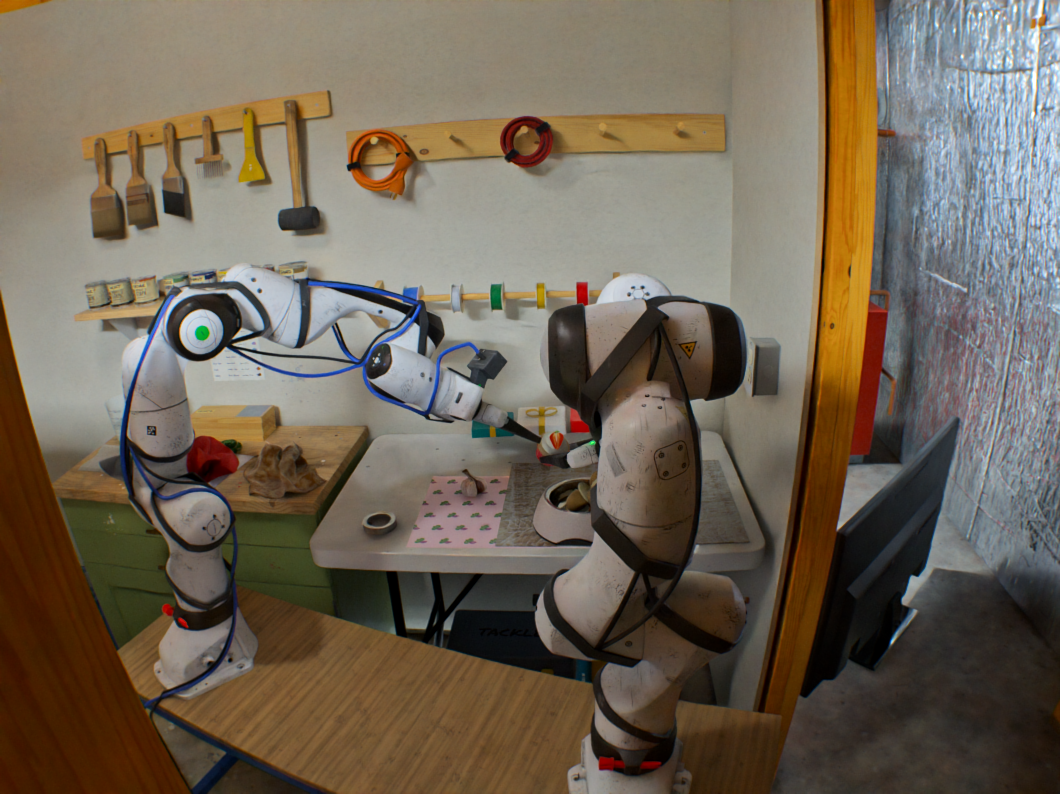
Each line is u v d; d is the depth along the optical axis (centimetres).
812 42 90.9
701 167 155.6
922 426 276.3
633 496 64.6
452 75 152.3
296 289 109.7
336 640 124.2
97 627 18.8
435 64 151.6
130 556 159.0
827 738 157.8
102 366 187.0
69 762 16.2
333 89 155.0
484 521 139.5
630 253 164.4
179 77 155.2
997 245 207.8
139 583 162.2
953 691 164.1
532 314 171.7
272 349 180.5
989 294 216.3
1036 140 176.2
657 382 66.4
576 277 167.5
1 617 14.6
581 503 133.2
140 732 20.1
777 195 119.1
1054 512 175.3
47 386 191.7
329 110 155.8
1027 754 137.6
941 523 248.8
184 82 155.7
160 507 102.0
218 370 184.0
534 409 168.5
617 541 67.4
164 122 158.0
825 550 119.1
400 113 156.3
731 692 157.5
